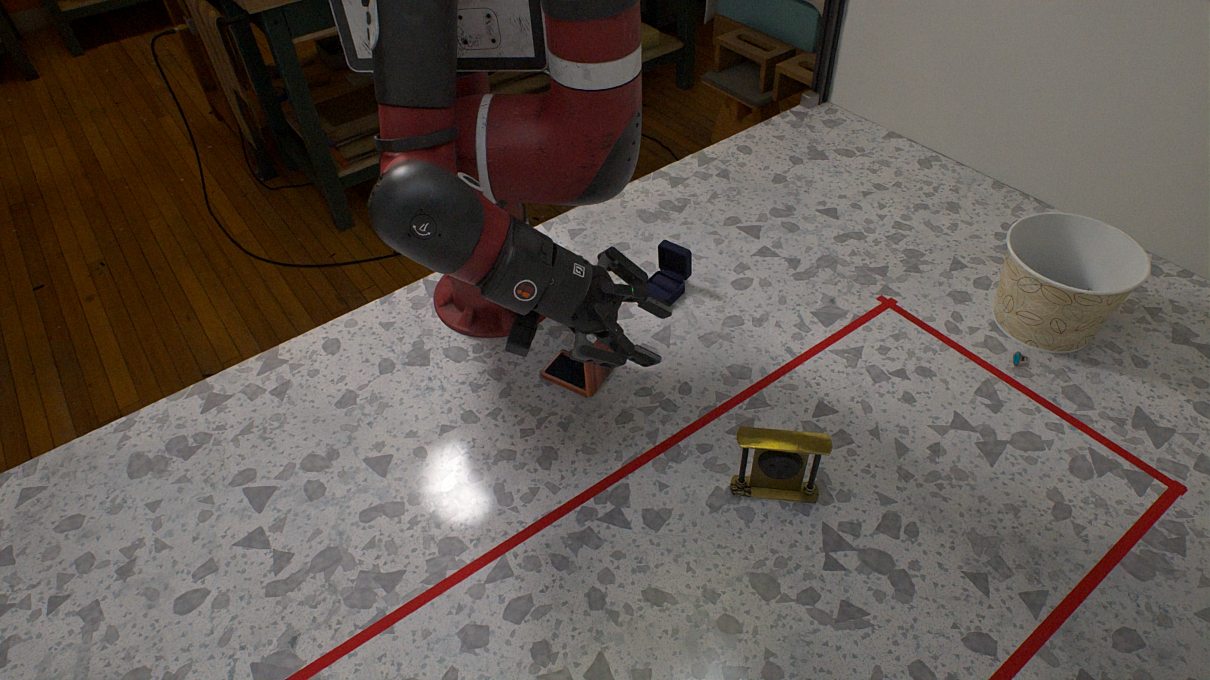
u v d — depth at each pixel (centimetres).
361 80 324.8
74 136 332.8
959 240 129.2
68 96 361.5
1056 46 122.1
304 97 238.3
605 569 88.1
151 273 260.6
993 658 79.1
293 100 236.8
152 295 252.1
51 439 209.1
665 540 90.5
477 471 98.7
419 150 80.5
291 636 83.7
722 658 80.2
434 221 69.9
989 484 94.3
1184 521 89.6
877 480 95.4
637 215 138.0
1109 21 114.3
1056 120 127.6
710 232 133.5
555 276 76.4
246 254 266.5
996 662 78.8
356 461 100.6
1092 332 106.6
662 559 88.7
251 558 90.8
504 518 93.5
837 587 85.4
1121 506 91.3
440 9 75.5
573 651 81.4
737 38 237.7
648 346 113.9
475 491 96.5
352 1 88.4
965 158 144.8
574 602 85.3
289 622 84.9
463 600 86.0
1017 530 89.6
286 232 274.8
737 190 142.5
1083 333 106.0
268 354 115.8
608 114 84.9
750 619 83.1
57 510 96.8
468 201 71.5
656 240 132.4
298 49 389.6
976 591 84.4
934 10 136.2
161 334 238.2
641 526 92.0
